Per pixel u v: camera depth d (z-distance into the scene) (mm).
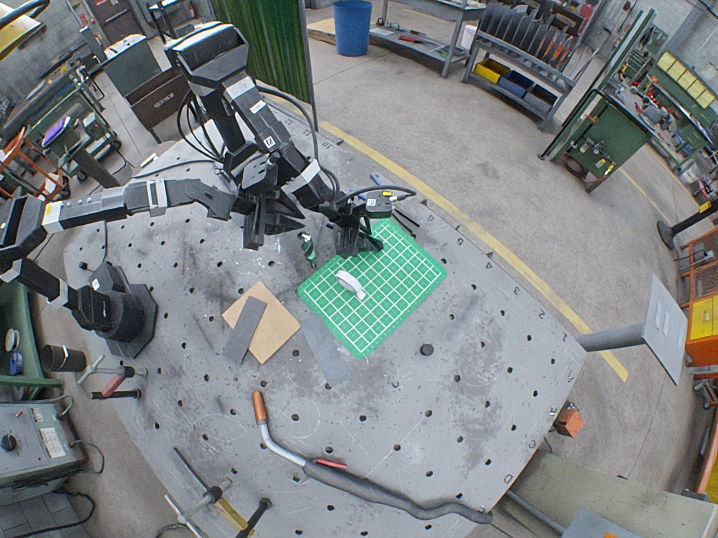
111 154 2031
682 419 901
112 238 622
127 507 850
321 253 597
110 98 2673
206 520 349
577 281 1453
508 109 2221
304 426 451
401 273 575
